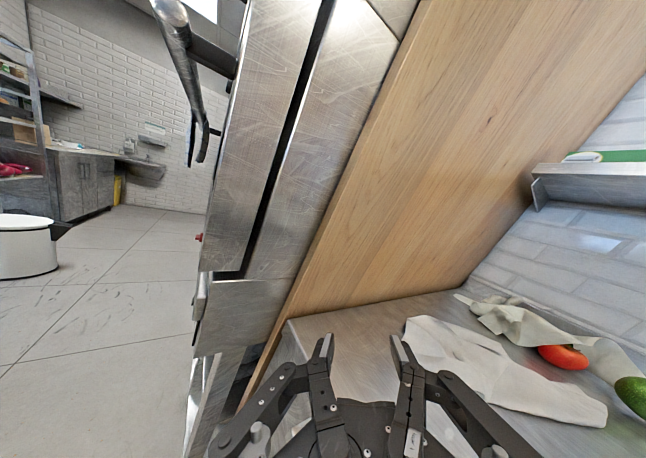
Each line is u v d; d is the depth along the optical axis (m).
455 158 0.283
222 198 0.180
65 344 0.787
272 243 0.230
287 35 0.142
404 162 0.238
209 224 0.187
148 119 2.391
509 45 0.219
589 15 0.258
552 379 0.314
